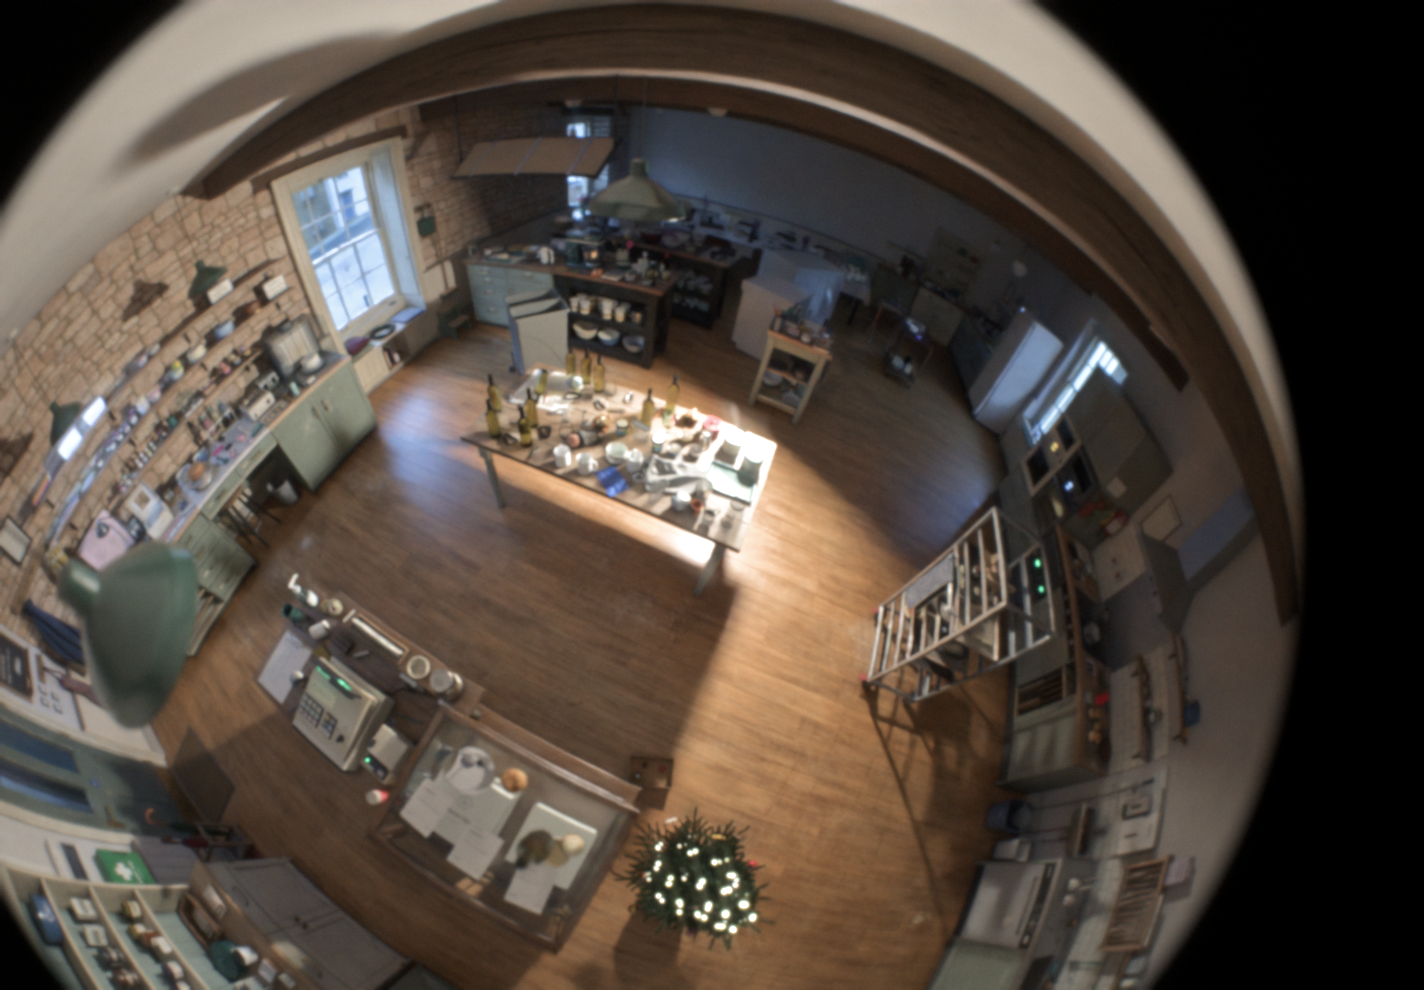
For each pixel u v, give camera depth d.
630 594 2.818
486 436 2.453
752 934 1.661
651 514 2.203
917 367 4.820
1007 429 3.965
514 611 2.729
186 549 0.459
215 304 1.742
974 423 4.254
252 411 2.398
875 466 3.582
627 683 2.505
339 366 2.813
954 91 0.250
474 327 4.603
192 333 1.798
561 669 2.538
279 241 2.071
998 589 1.637
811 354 3.129
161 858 0.937
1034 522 2.613
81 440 1.080
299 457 2.847
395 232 3.212
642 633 2.678
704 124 4.626
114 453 1.402
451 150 2.929
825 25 0.270
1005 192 1.111
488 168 2.444
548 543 3.005
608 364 4.165
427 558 2.910
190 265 1.457
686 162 5.438
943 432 4.026
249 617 2.562
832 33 0.283
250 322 2.268
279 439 2.574
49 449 0.870
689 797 2.145
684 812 2.098
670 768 2.234
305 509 3.118
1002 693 2.368
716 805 2.116
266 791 1.910
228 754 1.983
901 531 3.183
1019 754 1.859
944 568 1.834
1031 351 3.012
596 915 1.758
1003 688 2.390
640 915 1.761
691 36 0.428
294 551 2.895
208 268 1.336
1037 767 1.600
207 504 2.118
